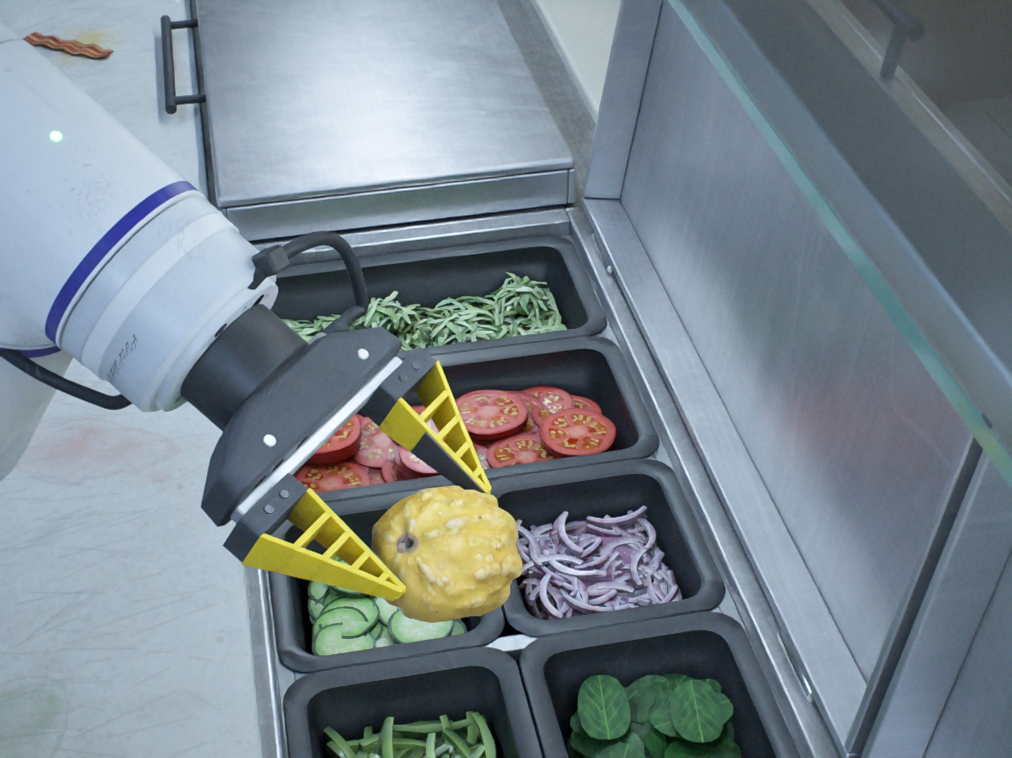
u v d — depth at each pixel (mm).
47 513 1199
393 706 1112
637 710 1110
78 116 741
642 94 1506
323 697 1096
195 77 1799
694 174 1371
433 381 807
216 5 1870
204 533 1177
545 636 1125
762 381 1224
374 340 785
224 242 743
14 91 731
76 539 1175
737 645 1115
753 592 1139
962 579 892
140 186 733
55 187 720
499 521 752
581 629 1132
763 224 1226
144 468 1239
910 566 997
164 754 1009
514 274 1536
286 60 1746
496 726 1110
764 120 521
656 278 1451
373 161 1557
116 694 1051
